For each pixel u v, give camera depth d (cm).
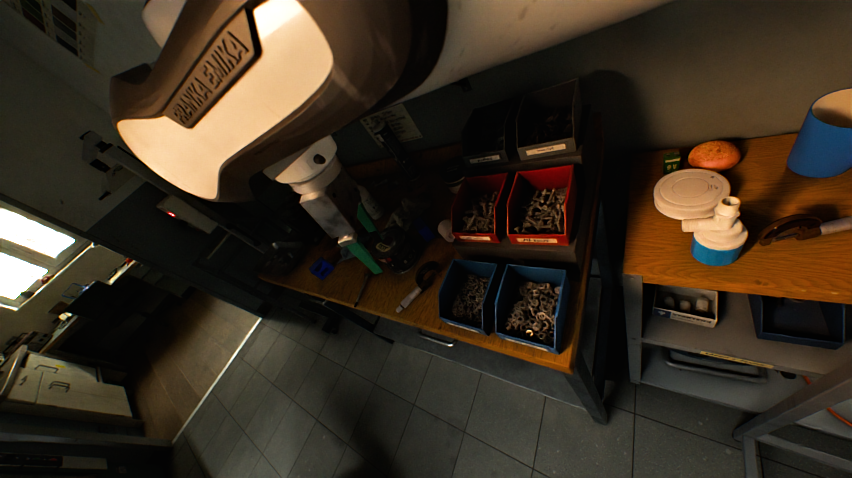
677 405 95.0
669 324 69.2
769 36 44.1
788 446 71.8
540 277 49.1
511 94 67.8
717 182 49.6
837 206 42.2
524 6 8.3
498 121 63.1
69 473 155.9
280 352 215.4
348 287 78.9
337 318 193.8
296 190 35.7
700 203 48.9
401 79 9.1
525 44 9.9
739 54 47.1
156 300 402.3
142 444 195.8
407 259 68.6
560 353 43.0
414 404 139.6
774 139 52.6
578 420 105.2
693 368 92.2
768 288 40.8
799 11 41.0
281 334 228.8
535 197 53.7
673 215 52.8
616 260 104.3
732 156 51.9
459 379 136.2
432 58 8.9
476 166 59.8
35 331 293.9
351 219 39.4
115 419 236.0
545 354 44.0
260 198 202.7
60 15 111.0
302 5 7.8
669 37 48.7
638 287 52.9
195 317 332.4
